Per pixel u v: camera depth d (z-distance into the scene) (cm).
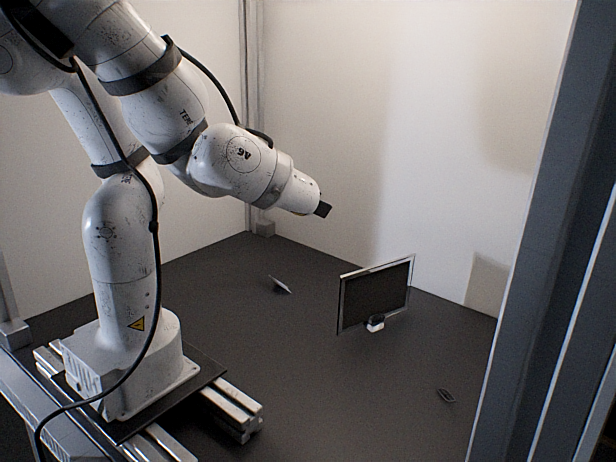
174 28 93.1
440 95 84.6
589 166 16.5
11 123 75.6
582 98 15.2
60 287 89.9
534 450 20.3
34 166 80.1
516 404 20.3
